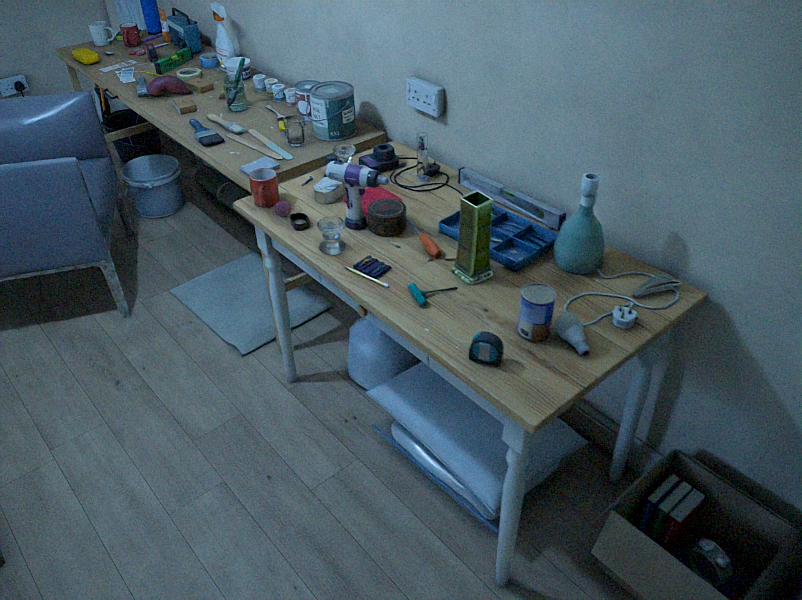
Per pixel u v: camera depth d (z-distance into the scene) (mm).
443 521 2037
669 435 2011
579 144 1821
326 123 2343
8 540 2015
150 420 2376
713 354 1771
